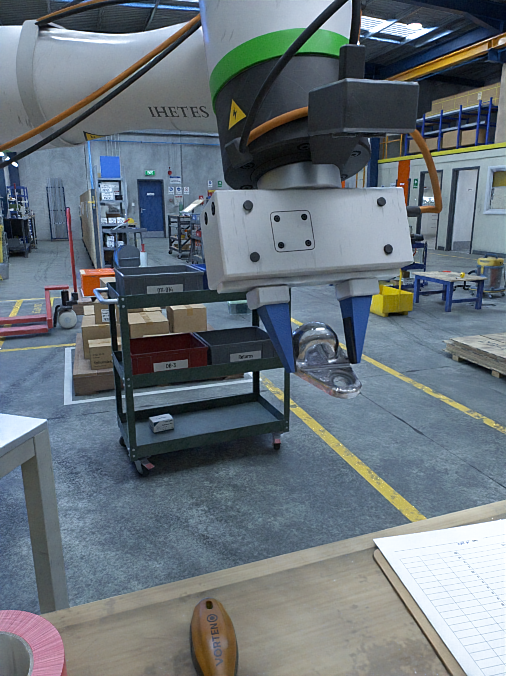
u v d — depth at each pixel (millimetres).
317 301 6579
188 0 11333
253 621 418
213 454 2581
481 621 412
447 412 3088
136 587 1689
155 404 3225
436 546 502
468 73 15904
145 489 2267
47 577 990
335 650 390
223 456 2560
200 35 453
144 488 2275
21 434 883
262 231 311
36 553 983
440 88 17529
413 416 3032
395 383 3586
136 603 437
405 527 538
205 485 2298
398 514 2080
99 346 3398
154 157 18022
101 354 3414
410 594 441
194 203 11137
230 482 2322
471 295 6969
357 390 326
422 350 4384
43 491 947
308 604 435
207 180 18837
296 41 251
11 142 459
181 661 381
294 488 2271
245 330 2766
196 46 453
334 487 2278
